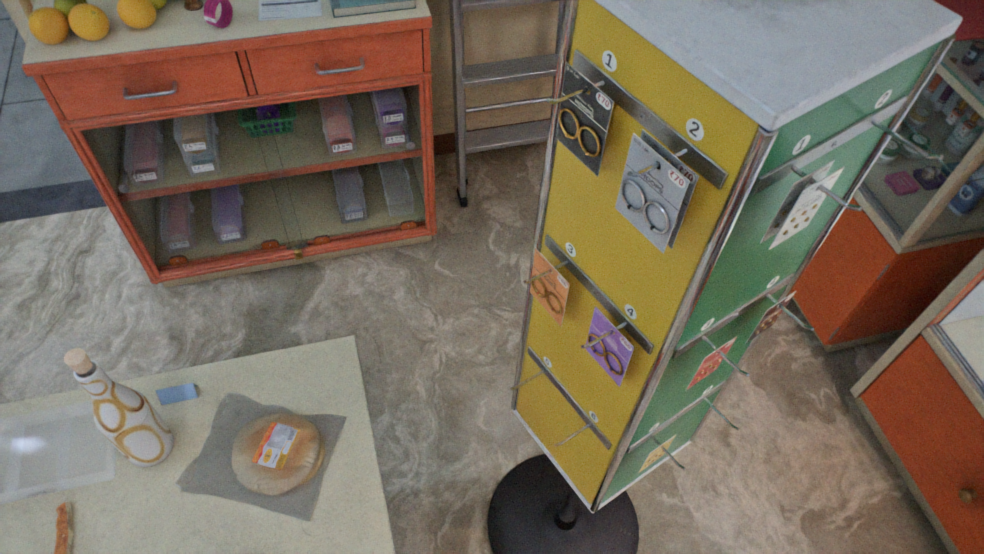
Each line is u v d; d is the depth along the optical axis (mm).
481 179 2616
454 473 1943
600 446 1116
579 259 903
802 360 2200
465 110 2359
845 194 808
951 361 1684
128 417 1035
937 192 1634
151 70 1624
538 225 943
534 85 2536
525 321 1128
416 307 2266
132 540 1072
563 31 710
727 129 593
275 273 2326
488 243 2435
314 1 1711
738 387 2135
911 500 1945
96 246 2366
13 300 2227
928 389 1773
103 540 1071
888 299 1993
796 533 1879
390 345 2179
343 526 1096
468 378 2120
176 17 1655
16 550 1058
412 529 1849
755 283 848
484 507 1890
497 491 1904
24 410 1191
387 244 2388
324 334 2193
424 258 2386
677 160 623
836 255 2016
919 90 689
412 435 2005
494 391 2097
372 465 1156
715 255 676
